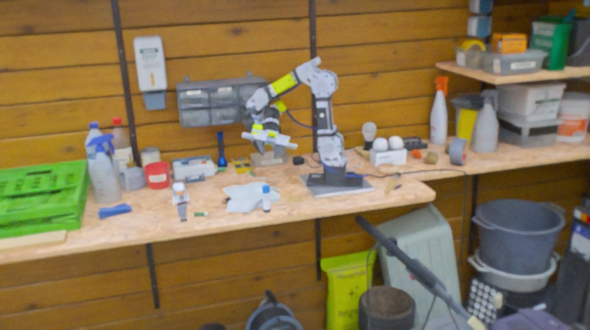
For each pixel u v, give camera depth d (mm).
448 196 2705
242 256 2527
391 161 2228
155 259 2427
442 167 2188
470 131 2421
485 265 2621
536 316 2338
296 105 2361
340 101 2405
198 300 2544
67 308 2397
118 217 1860
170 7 2111
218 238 2469
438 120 2420
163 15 2114
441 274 2493
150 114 2221
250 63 2255
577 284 2498
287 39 2261
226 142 2336
